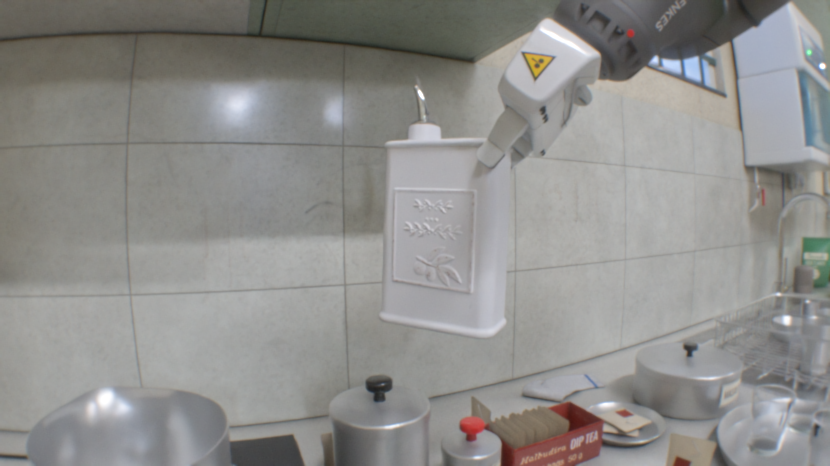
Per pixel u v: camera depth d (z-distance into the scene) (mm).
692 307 970
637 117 858
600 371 740
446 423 576
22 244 422
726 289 1051
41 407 426
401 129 635
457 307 374
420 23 538
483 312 365
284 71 563
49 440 236
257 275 556
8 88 403
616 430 500
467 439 399
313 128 582
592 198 799
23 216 422
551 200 755
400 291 401
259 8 468
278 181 565
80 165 455
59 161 442
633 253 856
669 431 488
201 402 325
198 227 523
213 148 528
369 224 619
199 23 487
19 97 411
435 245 381
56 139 439
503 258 390
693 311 973
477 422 398
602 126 810
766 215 1173
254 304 554
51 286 440
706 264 993
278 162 564
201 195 524
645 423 497
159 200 501
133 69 478
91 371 461
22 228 422
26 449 191
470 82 682
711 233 1000
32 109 421
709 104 1015
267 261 561
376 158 621
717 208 1013
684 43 343
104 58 460
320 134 586
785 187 1260
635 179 854
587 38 329
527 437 425
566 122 431
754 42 999
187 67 508
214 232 532
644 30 307
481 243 362
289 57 564
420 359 656
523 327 736
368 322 621
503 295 397
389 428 330
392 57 626
